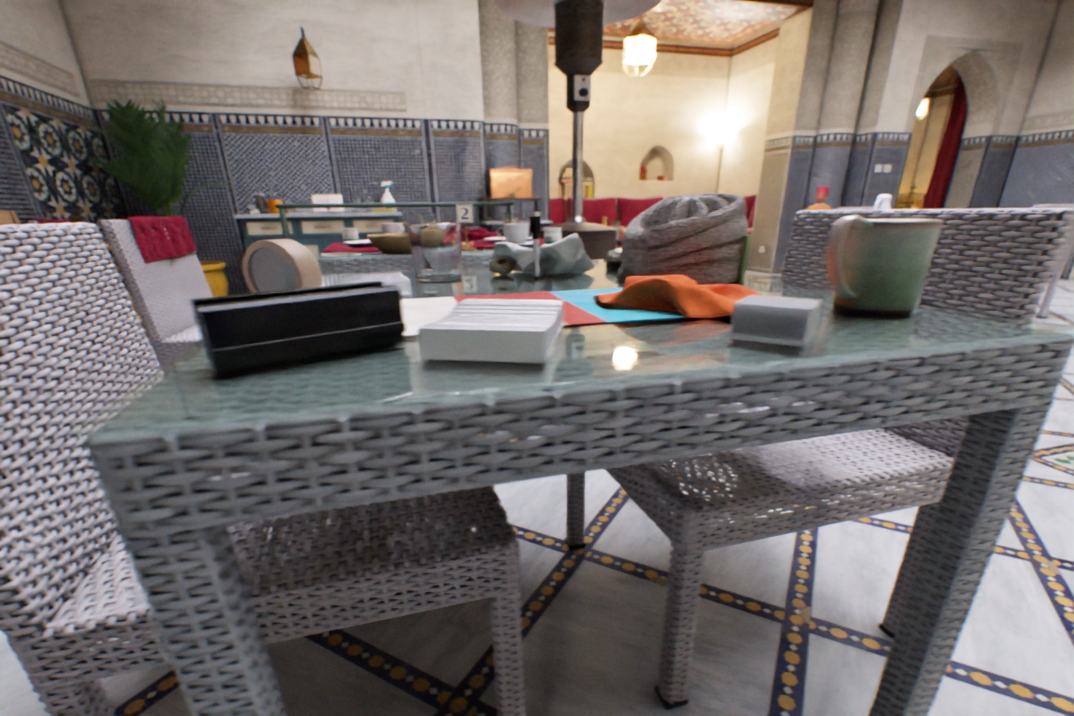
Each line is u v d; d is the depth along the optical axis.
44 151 2.910
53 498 0.549
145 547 0.326
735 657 0.914
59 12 3.246
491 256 1.604
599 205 7.140
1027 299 0.711
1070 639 0.947
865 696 0.838
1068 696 0.833
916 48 4.915
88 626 0.505
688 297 0.564
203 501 0.323
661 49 6.763
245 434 0.317
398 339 0.473
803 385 0.424
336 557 0.592
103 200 3.473
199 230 3.909
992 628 0.968
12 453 0.507
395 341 0.472
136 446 0.300
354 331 0.439
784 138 5.405
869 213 0.927
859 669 0.887
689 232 0.761
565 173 7.041
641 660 0.911
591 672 0.889
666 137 7.204
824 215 1.019
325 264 1.488
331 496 0.347
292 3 3.570
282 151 3.866
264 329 0.398
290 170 3.924
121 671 0.531
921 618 0.639
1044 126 5.375
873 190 5.360
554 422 0.371
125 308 0.790
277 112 3.773
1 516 0.481
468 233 2.156
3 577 0.469
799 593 1.063
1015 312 0.720
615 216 7.238
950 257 0.800
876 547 1.203
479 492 0.724
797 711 0.815
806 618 0.999
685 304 0.562
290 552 0.604
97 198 3.401
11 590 0.475
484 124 4.163
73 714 0.537
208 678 0.372
